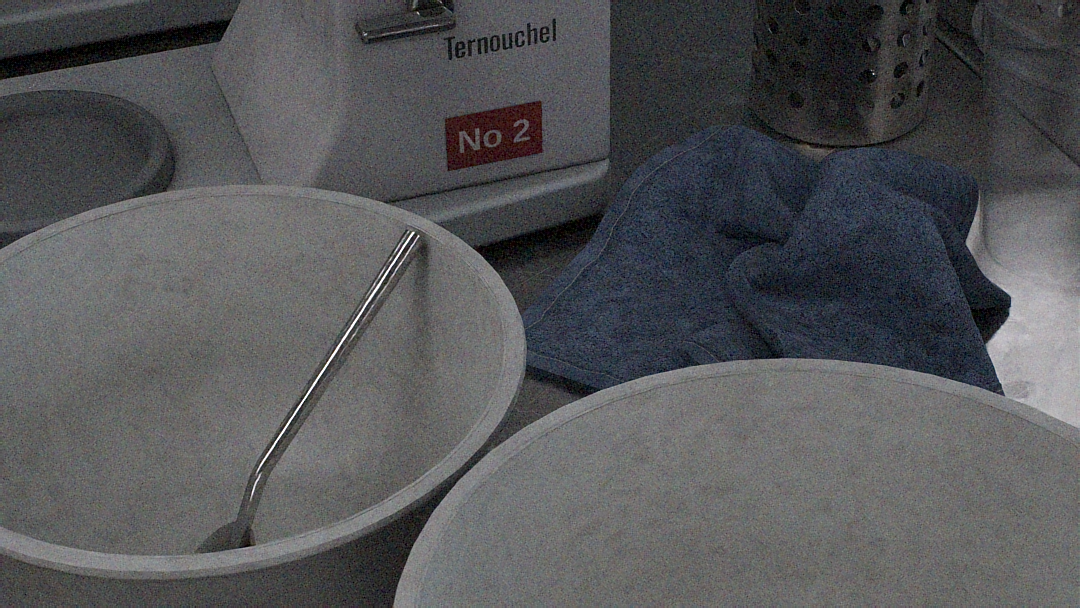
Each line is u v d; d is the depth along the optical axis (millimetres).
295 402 775
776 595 742
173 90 1077
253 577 655
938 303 875
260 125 1016
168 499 838
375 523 656
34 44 1166
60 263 809
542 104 975
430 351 817
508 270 988
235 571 641
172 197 824
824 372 705
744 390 708
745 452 719
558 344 930
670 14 1213
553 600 704
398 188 974
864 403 707
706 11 1216
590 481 700
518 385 716
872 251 884
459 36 938
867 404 707
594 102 985
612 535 714
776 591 742
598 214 1029
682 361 876
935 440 703
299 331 851
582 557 709
